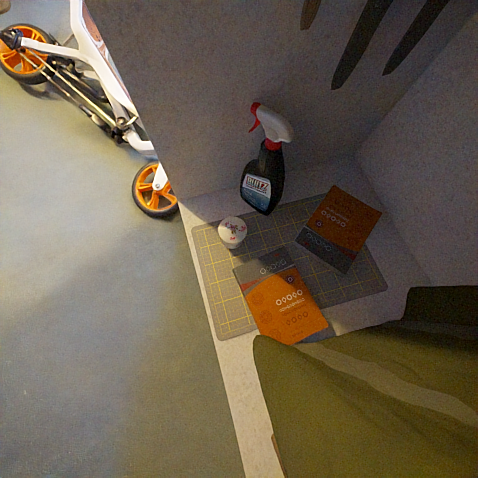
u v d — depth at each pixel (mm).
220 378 647
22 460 593
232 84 377
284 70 385
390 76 480
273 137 425
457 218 512
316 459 177
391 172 623
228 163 566
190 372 649
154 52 307
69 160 844
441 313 446
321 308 577
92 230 766
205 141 473
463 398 217
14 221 767
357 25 320
